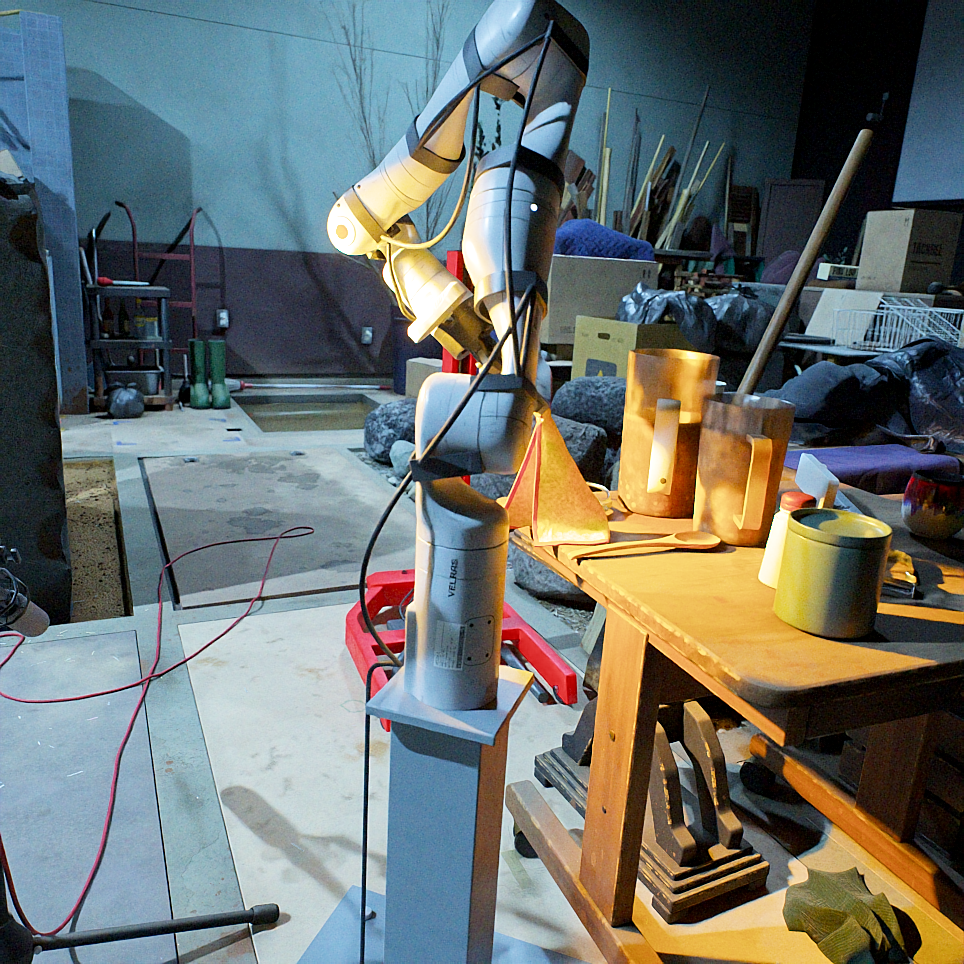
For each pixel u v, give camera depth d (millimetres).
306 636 2152
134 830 1406
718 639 813
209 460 3812
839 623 819
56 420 2046
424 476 756
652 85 6627
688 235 7109
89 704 1778
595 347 3993
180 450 4016
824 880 1346
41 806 1451
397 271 1037
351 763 1627
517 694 856
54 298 4440
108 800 1477
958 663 802
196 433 4399
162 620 2195
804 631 840
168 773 1562
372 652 1905
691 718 1396
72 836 1383
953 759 1472
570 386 3524
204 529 2888
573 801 1491
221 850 1371
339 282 5955
